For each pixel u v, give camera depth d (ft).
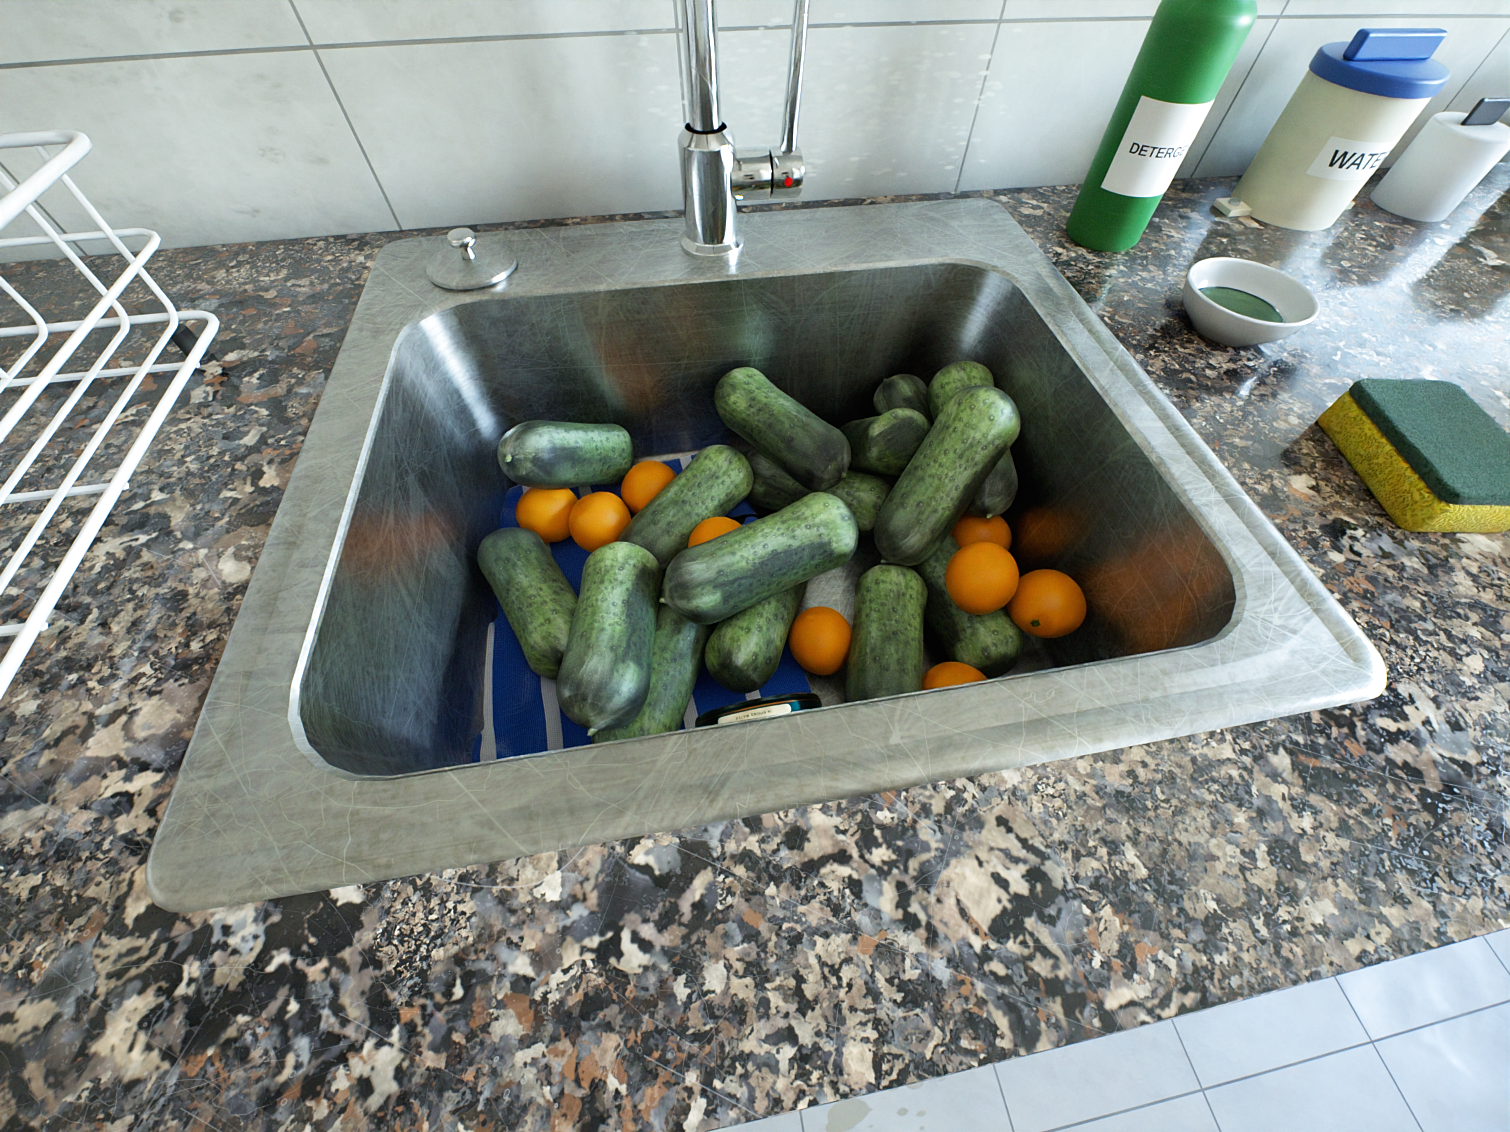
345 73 1.307
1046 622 1.282
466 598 1.396
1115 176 1.421
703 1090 0.591
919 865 0.712
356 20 1.239
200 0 1.173
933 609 1.442
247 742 0.781
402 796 0.744
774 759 0.777
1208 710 0.815
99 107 1.278
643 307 1.478
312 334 1.312
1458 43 1.631
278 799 0.740
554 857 0.714
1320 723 0.818
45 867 0.697
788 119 1.316
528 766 0.768
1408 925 0.676
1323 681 0.841
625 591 1.220
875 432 1.445
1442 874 0.707
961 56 1.477
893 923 0.677
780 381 1.725
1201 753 0.793
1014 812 0.748
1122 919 0.680
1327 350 1.322
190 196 1.445
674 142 1.532
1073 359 1.294
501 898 0.688
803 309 1.556
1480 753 0.794
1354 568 0.973
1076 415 1.303
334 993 0.633
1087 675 0.850
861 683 1.240
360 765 0.870
